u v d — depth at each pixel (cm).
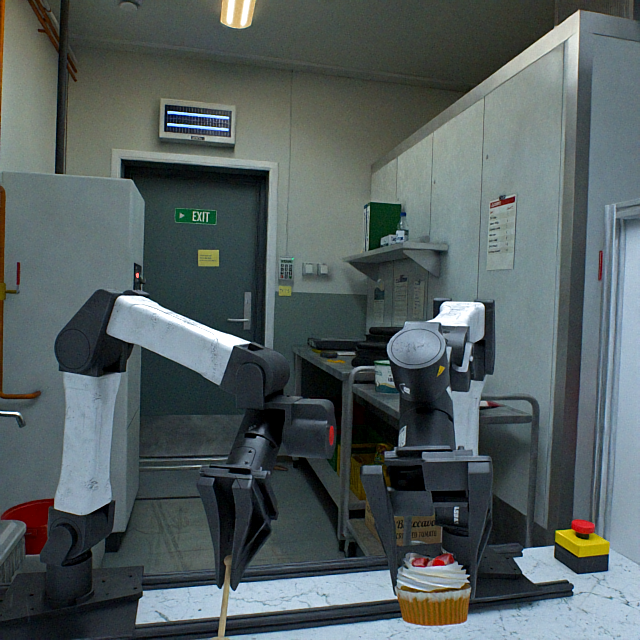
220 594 87.9
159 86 371.5
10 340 238.2
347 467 250.4
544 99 199.6
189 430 405.8
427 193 302.6
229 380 68.3
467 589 46.6
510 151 221.4
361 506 262.8
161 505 312.3
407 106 410.3
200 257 403.1
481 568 91.9
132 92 367.9
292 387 399.1
